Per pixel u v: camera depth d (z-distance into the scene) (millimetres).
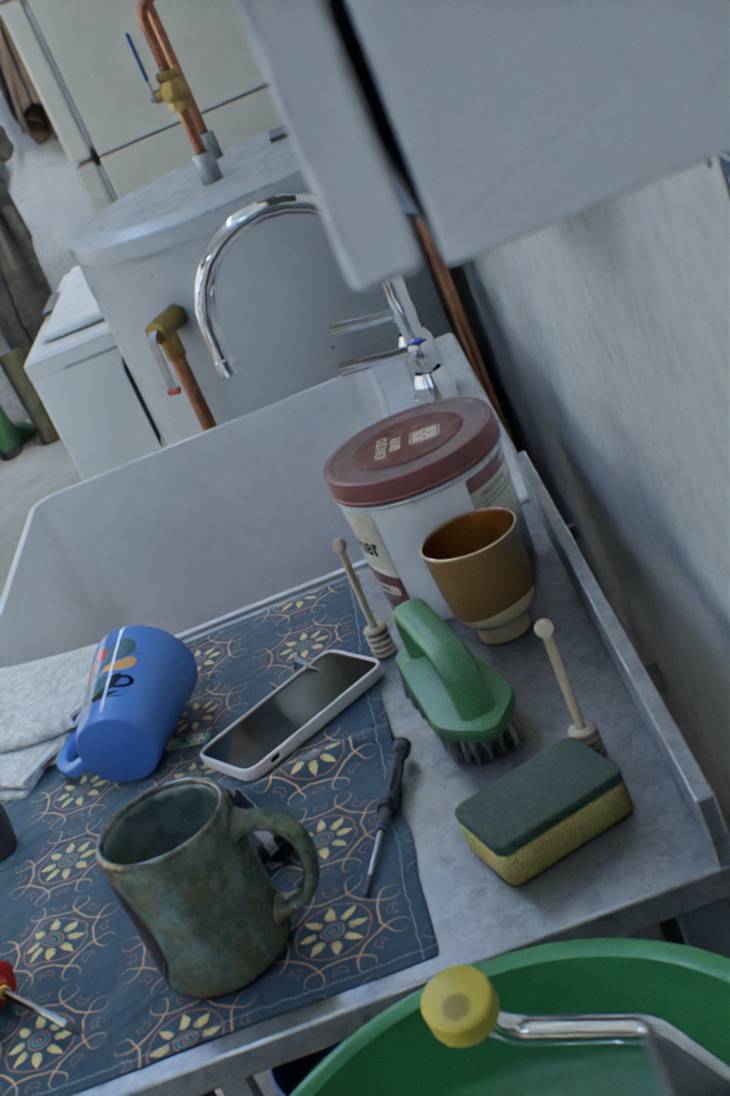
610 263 949
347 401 1984
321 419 1990
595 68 295
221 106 3343
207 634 1421
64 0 3229
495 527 1205
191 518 2024
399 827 1024
